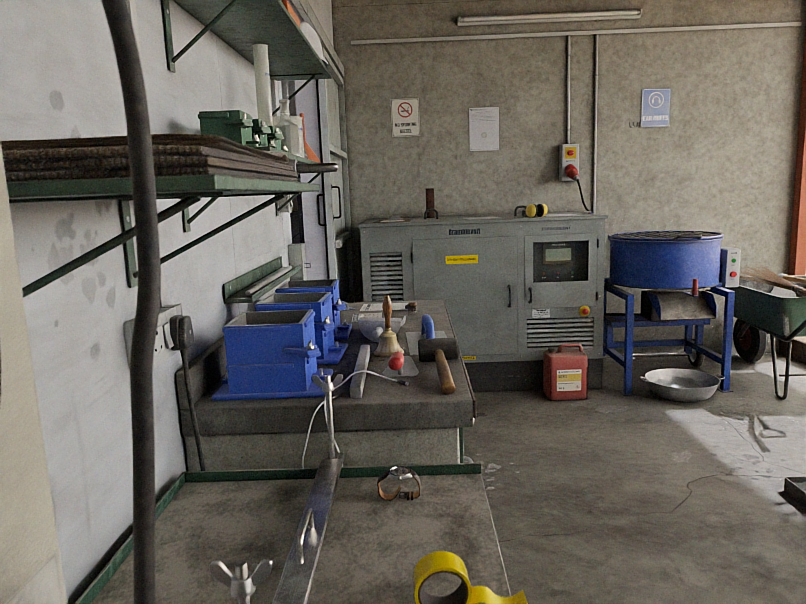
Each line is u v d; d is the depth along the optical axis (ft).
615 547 7.391
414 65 14.346
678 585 6.650
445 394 4.413
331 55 12.072
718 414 11.484
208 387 4.695
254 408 4.302
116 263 3.506
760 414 11.407
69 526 2.950
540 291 12.847
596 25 14.154
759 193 14.759
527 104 14.467
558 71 14.334
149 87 4.035
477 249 12.712
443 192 14.834
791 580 6.663
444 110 14.510
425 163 14.722
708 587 6.599
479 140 14.602
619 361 13.041
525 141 14.611
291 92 14.478
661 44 14.209
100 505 3.241
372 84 14.428
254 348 4.415
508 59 14.301
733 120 14.479
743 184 14.727
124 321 3.578
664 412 11.686
